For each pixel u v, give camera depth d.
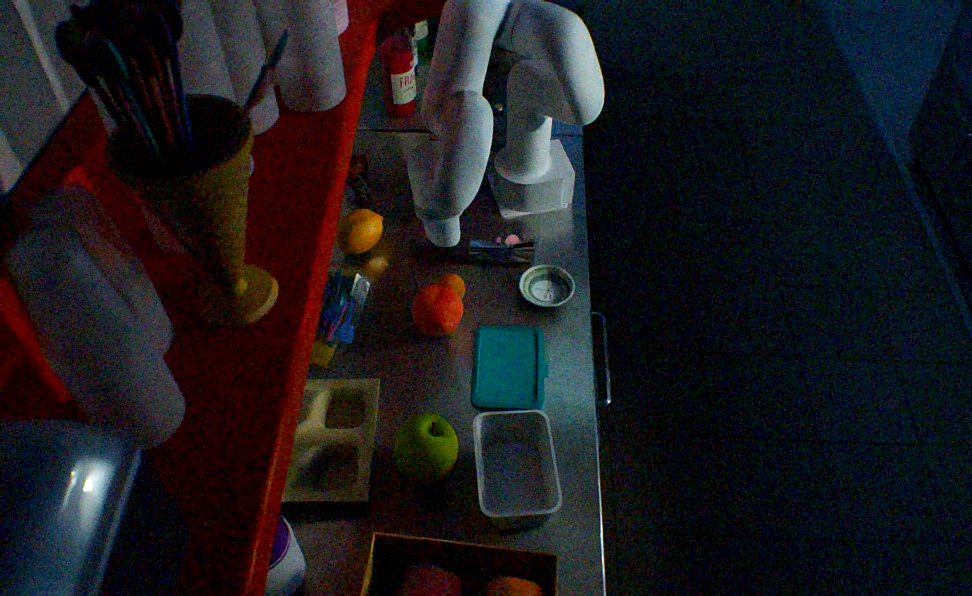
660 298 2.551
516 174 1.411
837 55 3.491
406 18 1.098
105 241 0.697
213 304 0.690
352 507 1.070
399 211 1.467
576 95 1.162
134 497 0.477
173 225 0.590
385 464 1.112
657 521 2.042
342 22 1.007
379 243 1.411
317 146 0.857
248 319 0.685
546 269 1.334
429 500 1.074
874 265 2.627
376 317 1.294
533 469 1.099
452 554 0.979
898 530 1.999
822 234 2.730
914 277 2.586
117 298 0.715
